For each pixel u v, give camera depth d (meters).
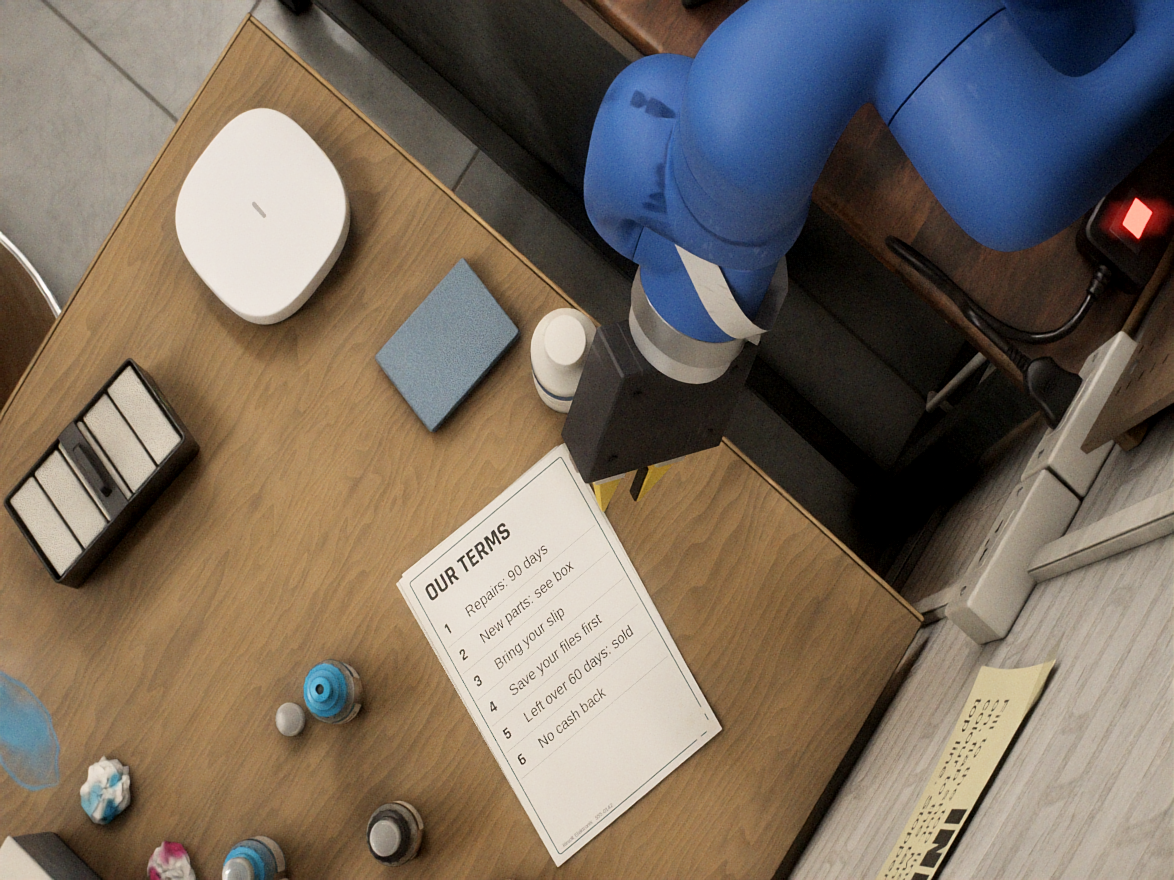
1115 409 1.120
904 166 1.365
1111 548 1.012
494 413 1.529
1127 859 0.685
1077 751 0.853
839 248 2.315
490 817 1.506
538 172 2.180
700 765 1.511
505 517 1.522
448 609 1.516
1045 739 0.930
